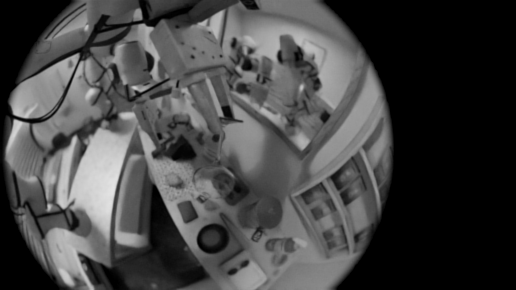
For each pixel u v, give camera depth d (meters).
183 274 0.712
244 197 0.495
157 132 0.456
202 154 0.631
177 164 0.574
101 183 0.495
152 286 0.537
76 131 1.735
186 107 0.891
